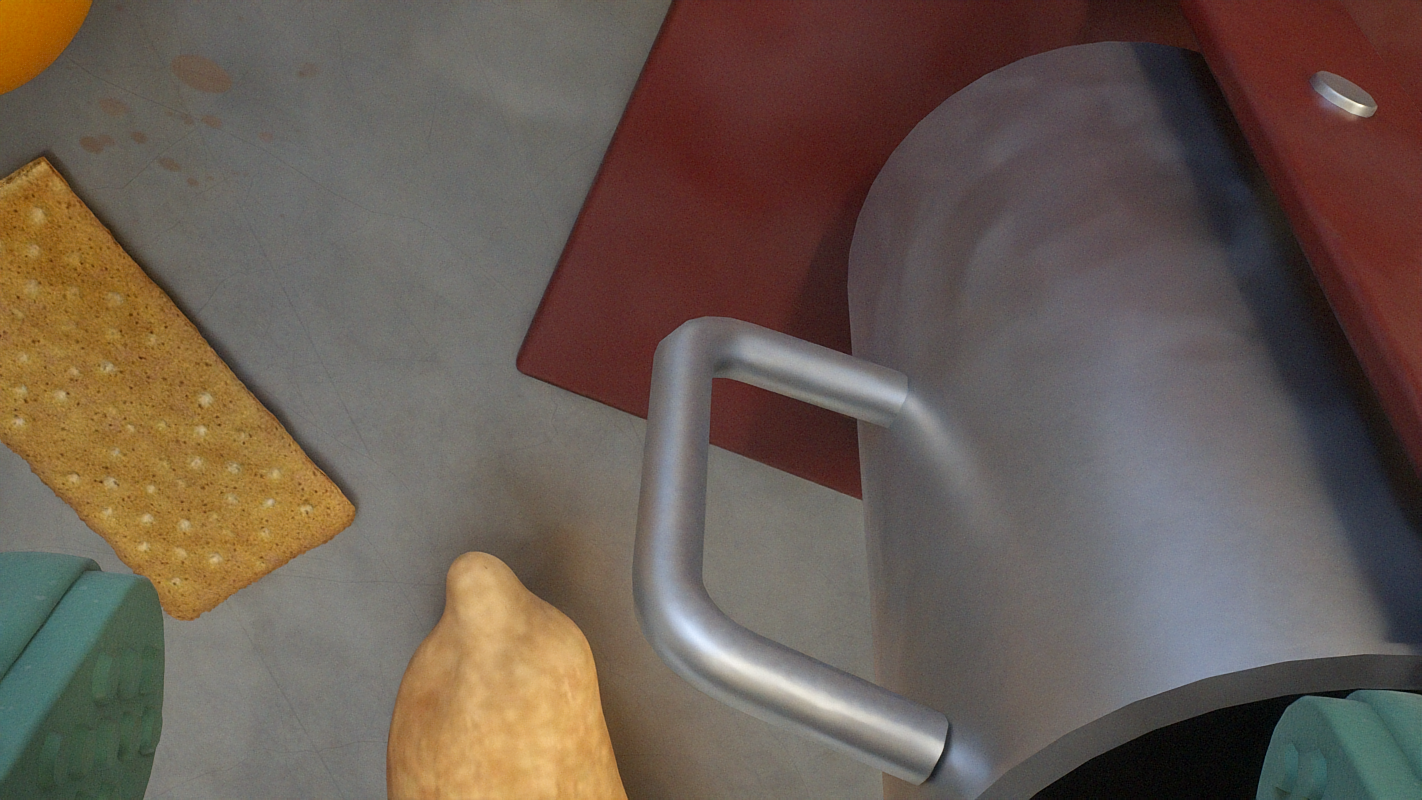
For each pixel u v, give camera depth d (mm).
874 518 305
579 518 490
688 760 536
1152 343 270
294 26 418
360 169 436
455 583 466
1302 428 248
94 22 419
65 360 461
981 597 249
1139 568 231
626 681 520
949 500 272
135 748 109
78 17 376
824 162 423
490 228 444
